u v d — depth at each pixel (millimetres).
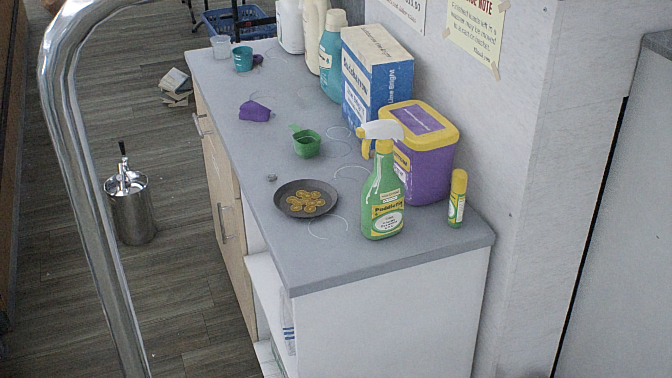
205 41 4606
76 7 410
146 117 3724
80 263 2716
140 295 2557
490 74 1335
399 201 1358
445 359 1612
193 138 3524
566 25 1122
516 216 1355
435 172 1440
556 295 1542
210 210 2998
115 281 532
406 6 1628
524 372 1679
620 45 1189
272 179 1583
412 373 1597
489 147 1400
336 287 1346
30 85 4095
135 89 4016
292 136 1660
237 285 2294
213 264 2697
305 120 1823
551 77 1174
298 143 1638
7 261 2543
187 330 2404
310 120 1823
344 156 1668
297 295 1303
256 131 1779
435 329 1533
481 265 1465
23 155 3418
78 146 459
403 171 1459
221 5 5195
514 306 1509
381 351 1509
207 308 2494
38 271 2680
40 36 4754
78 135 456
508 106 1297
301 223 1449
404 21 1668
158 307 2502
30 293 2576
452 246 1380
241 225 1929
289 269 1327
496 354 1590
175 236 2850
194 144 3473
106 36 4723
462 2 1375
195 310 2486
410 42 1661
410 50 1671
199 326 2419
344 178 1588
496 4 1257
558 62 1160
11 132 3233
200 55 2198
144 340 2368
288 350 1684
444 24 1473
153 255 2750
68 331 2409
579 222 1424
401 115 1476
